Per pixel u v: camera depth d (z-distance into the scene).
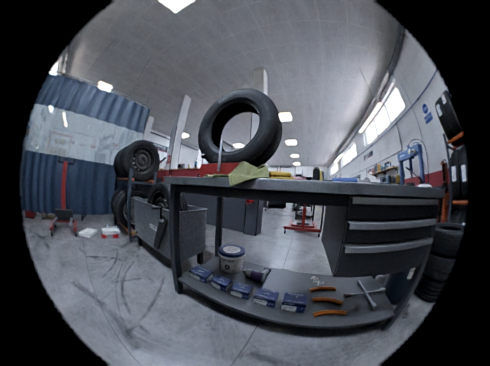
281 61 2.384
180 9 0.815
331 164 10.744
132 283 0.667
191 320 0.525
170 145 3.802
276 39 1.743
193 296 0.766
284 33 1.540
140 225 1.262
